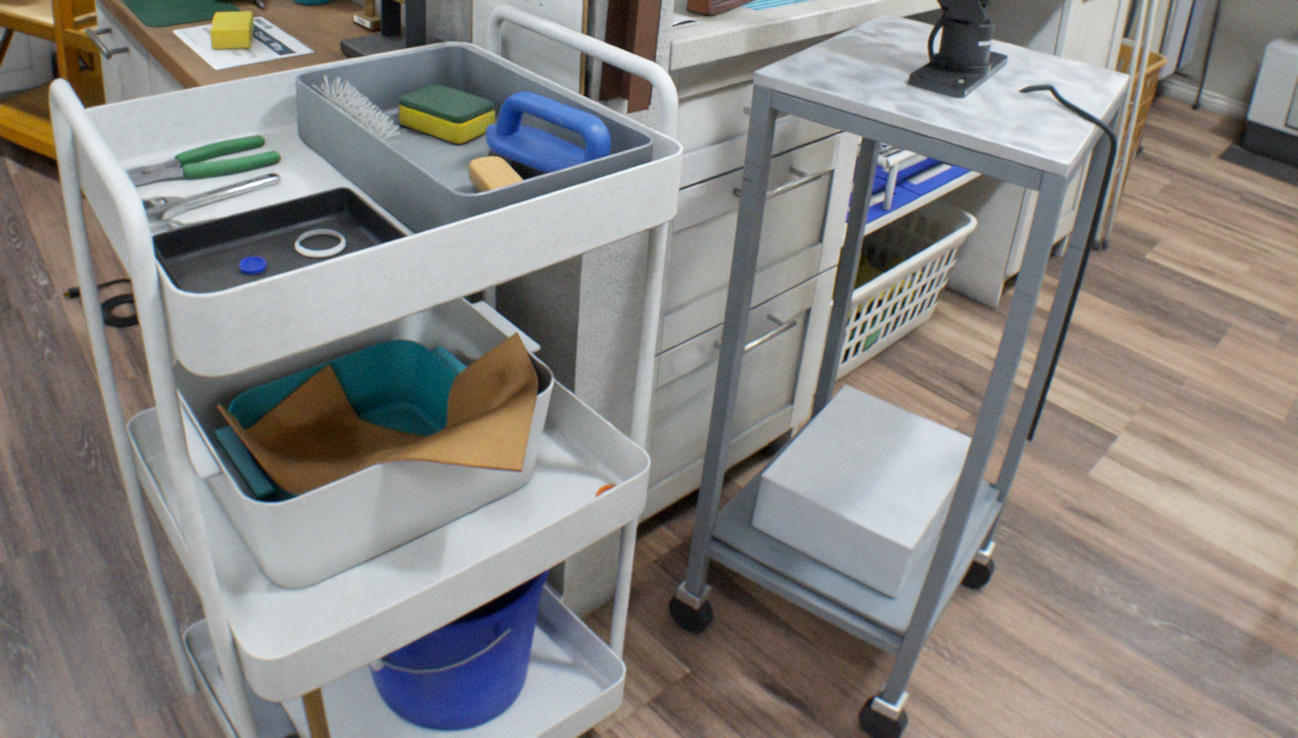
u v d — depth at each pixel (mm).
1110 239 2697
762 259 1473
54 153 2574
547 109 905
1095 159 1194
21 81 3103
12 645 1179
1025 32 2135
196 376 1016
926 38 1259
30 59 3112
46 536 1401
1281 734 1086
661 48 1125
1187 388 1975
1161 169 3239
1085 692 1223
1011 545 1540
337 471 1017
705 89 1247
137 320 2030
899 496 1240
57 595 1289
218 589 715
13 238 2314
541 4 1089
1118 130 2479
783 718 1215
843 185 1557
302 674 746
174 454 655
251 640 804
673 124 917
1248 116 3423
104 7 1579
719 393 1219
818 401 1573
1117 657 1280
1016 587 1444
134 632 1253
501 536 972
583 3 1032
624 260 1192
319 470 1011
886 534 1170
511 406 962
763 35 1247
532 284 1236
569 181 823
